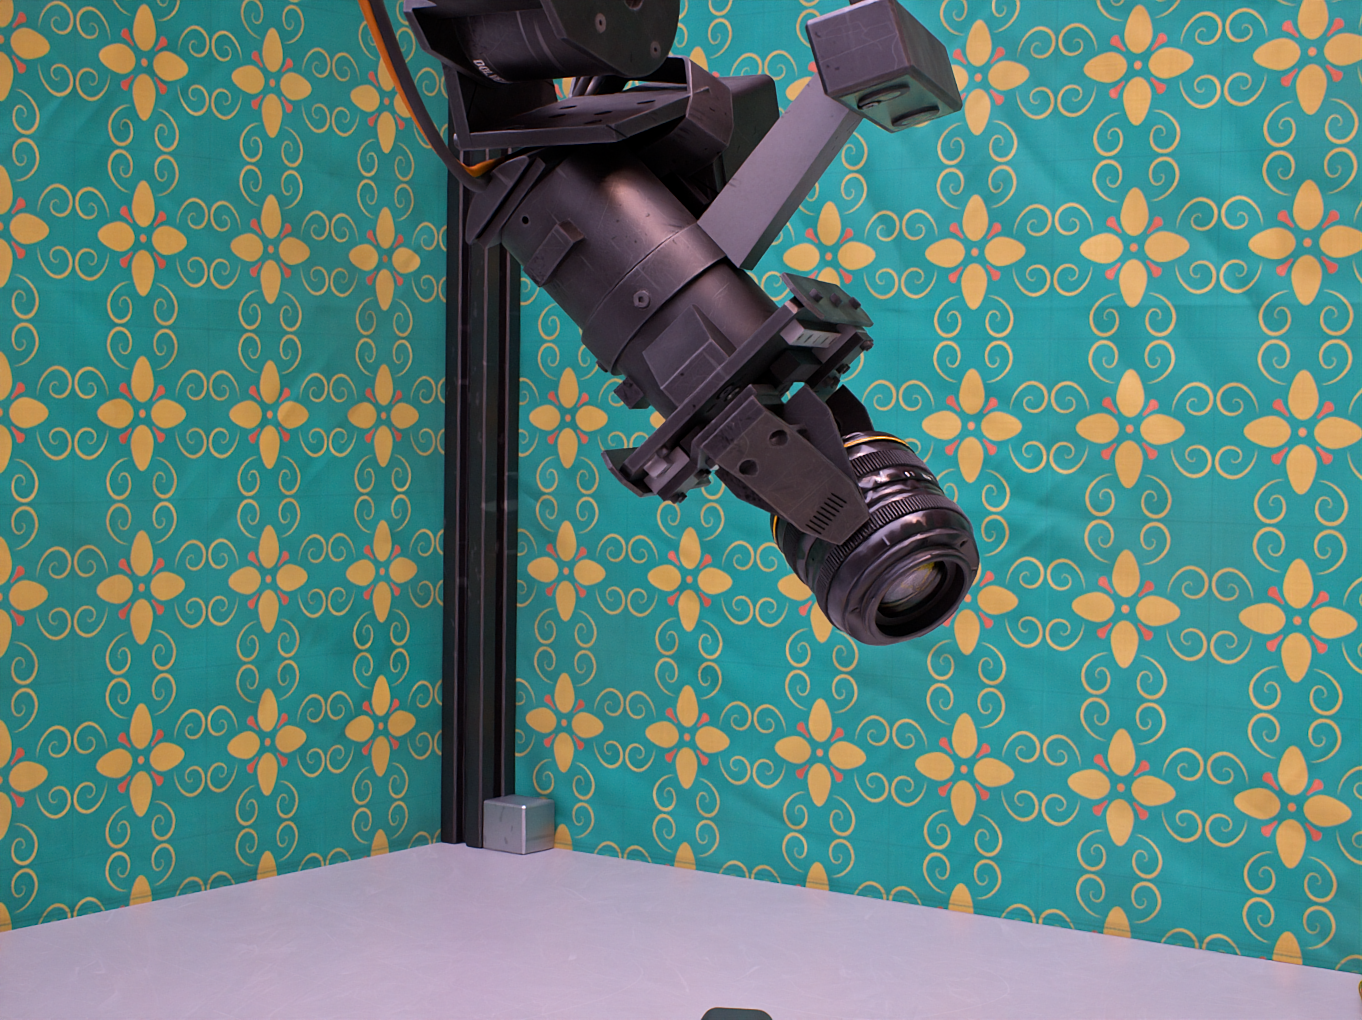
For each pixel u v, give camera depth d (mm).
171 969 1352
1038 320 1496
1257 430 1412
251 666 1597
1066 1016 1277
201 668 1561
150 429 1518
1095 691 1480
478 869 1658
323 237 1635
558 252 825
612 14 802
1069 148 1479
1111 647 1472
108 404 1489
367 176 1668
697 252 824
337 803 1669
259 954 1393
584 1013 1269
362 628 1682
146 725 1525
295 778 1635
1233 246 1417
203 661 1562
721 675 1649
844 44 765
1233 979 1366
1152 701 1457
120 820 1511
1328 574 1388
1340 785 1388
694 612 1662
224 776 1581
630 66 812
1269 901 1416
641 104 841
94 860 1495
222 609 1574
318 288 1634
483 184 813
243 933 1447
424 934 1452
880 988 1334
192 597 1552
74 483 1470
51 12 1441
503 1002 1290
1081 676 1485
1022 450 1505
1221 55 1418
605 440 1704
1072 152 1478
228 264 1566
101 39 1473
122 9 1485
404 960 1384
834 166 1582
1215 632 1431
